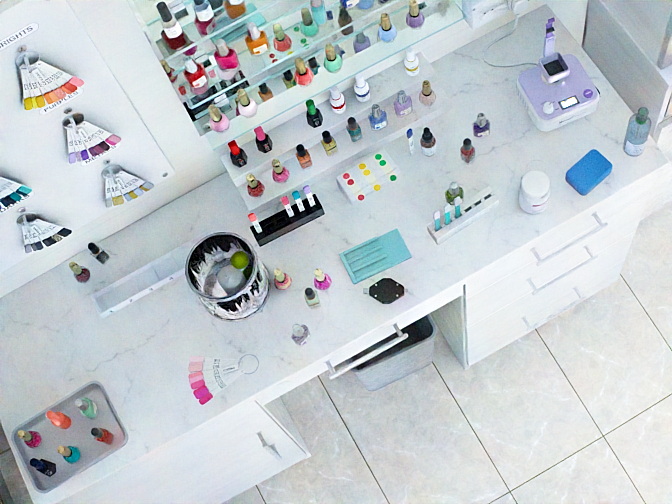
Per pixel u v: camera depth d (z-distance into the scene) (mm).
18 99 1566
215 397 1945
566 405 2722
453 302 2337
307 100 1994
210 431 2064
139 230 2102
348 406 2804
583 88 2020
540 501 2636
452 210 1987
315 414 2808
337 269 2010
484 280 2112
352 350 2069
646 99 2245
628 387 2716
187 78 1686
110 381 1986
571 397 2728
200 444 2107
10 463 2870
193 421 1933
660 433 2656
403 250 1998
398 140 2098
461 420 2747
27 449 1954
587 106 2018
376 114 2020
